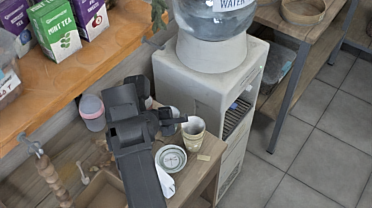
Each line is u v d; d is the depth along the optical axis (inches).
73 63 30.75
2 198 39.73
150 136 22.03
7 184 40.90
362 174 77.96
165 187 37.32
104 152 43.57
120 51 32.07
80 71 30.08
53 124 44.43
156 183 19.85
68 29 29.78
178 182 40.73
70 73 29.95
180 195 39.68
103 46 32.16
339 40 89.31
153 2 30.14
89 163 42.60
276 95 77.12
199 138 40.82
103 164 41.96
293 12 58.74
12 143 26.44
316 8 59.39
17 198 39.73
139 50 52.34
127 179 19.93
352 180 77.09
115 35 33.16
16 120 26.74
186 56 46.85
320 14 55.05
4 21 28.25
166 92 53.29
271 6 60.22
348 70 99.32
